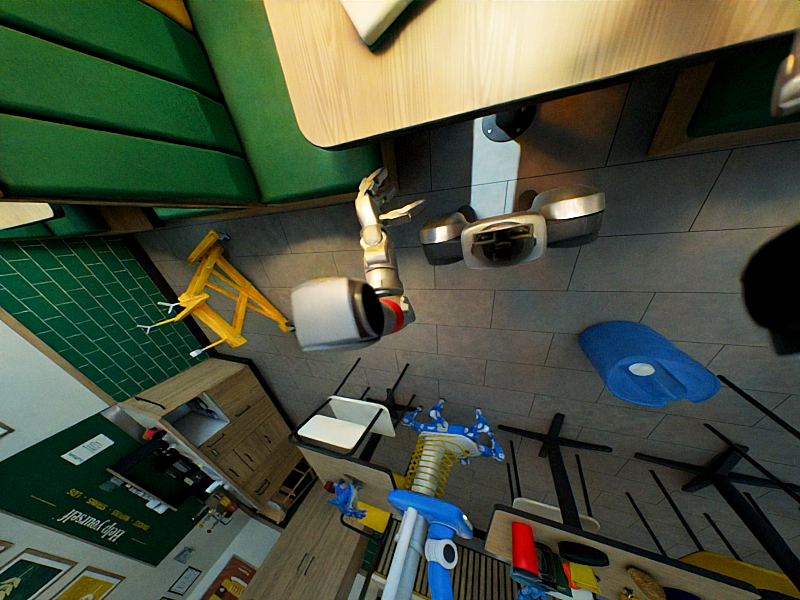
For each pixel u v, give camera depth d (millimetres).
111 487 1983
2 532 1543
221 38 623
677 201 806
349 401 1452
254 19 574
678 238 857
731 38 241
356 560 2639
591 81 286
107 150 523
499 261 353
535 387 1453
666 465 1397
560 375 1346
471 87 323
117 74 516
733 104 427
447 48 310
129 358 2023
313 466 1545
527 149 860
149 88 558
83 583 1895
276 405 2889
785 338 103
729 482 1257
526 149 861
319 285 172
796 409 1039
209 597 2628
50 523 1707
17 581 1610
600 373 937
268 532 3156
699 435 1264
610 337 991
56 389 1691
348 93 373
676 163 759
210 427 2242
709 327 977
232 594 2633
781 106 148
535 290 1129
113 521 2012
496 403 1646
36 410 1622
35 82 439
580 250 978
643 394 862
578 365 1273
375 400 2105
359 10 296
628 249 923
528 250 363
